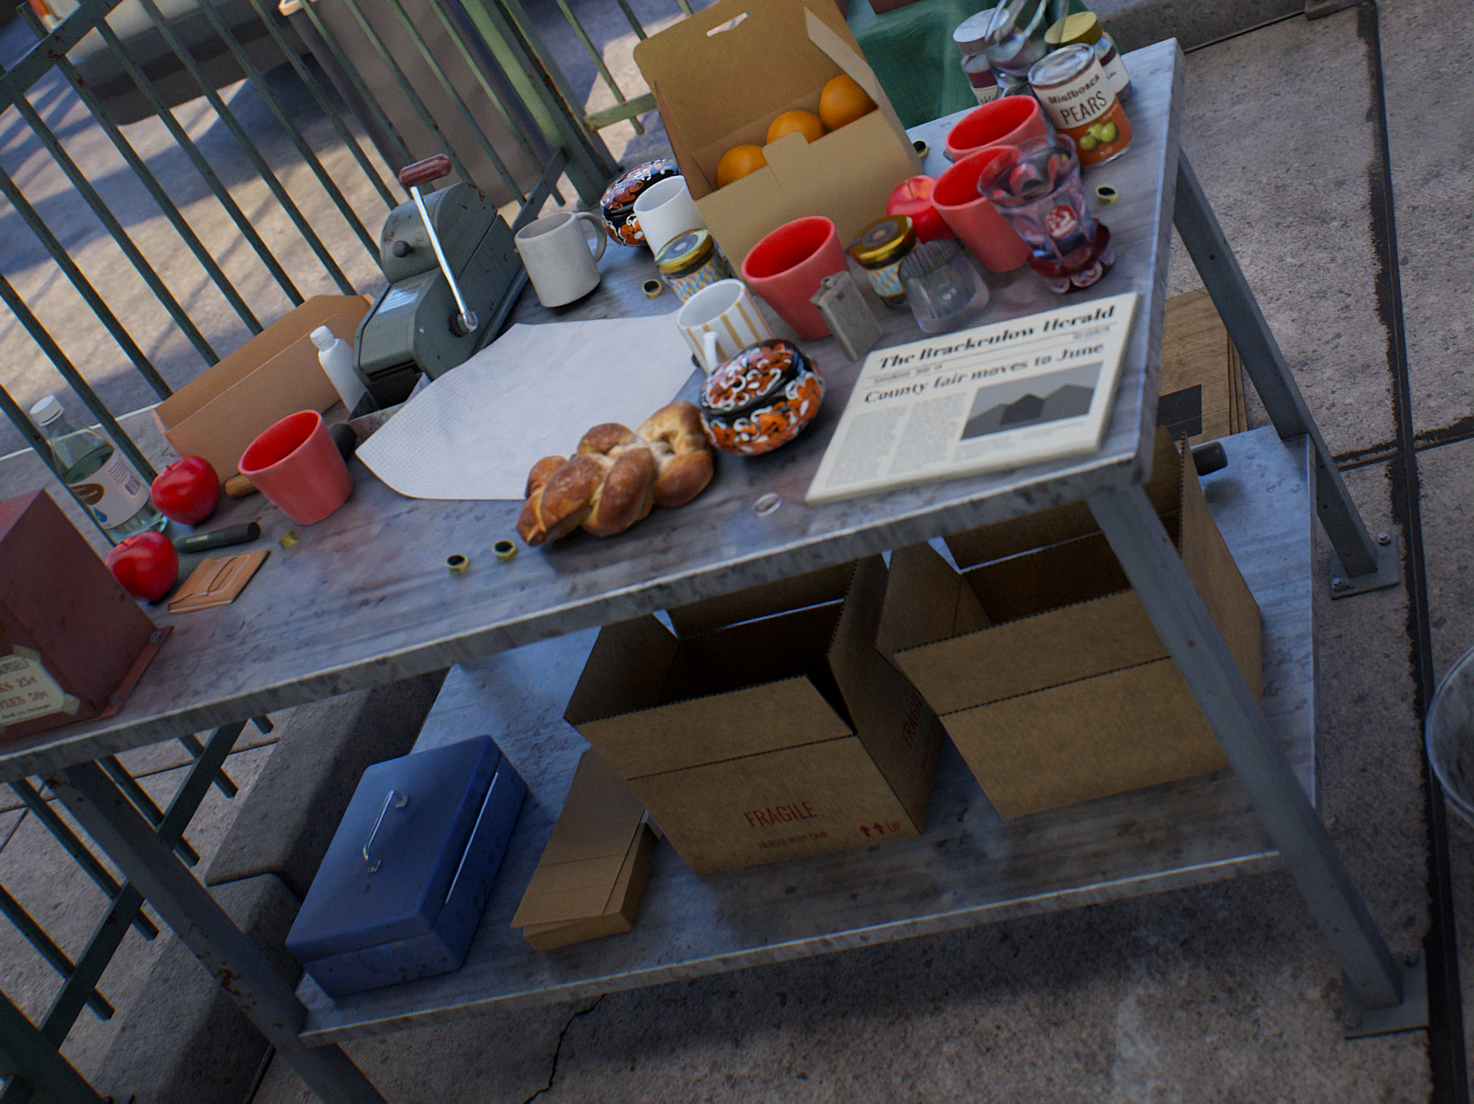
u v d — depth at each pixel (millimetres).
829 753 2190
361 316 2581
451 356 2425
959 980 2356
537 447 2224
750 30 2303
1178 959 2236
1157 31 4108
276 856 2969
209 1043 2735
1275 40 3970
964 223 2042
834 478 1880
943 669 2081
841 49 2270
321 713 3245
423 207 2437
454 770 2558
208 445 2513
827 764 2200
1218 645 1884
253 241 3468
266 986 2410
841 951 2479
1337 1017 2085
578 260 2480
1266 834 2007
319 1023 2427
